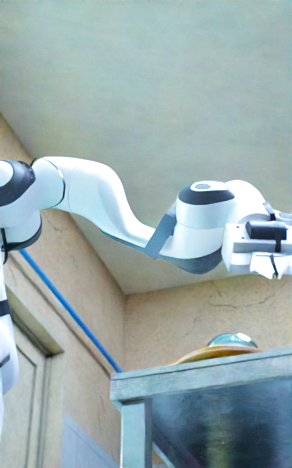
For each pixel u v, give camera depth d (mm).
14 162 1678
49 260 4014
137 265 4782
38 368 3875
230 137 3916
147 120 3831
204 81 3633
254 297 4732
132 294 5026
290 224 1585
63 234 4252
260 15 3343
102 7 3319
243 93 3688
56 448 3695
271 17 3350
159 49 3490
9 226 1703
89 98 3722
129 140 3940
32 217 1724
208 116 3806
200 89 3671
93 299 4491
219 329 4692
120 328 4827
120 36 3437
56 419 3777
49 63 3559
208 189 1625
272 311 4644
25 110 3787
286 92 3680
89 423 4109
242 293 4773
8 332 1591
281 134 3896
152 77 3617
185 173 4128
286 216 1590
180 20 3367
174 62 3547
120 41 3458
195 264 1658
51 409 3816
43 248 3972
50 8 3326
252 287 4774
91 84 3654
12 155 3832
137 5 3310
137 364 4742
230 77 3612
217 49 3487
